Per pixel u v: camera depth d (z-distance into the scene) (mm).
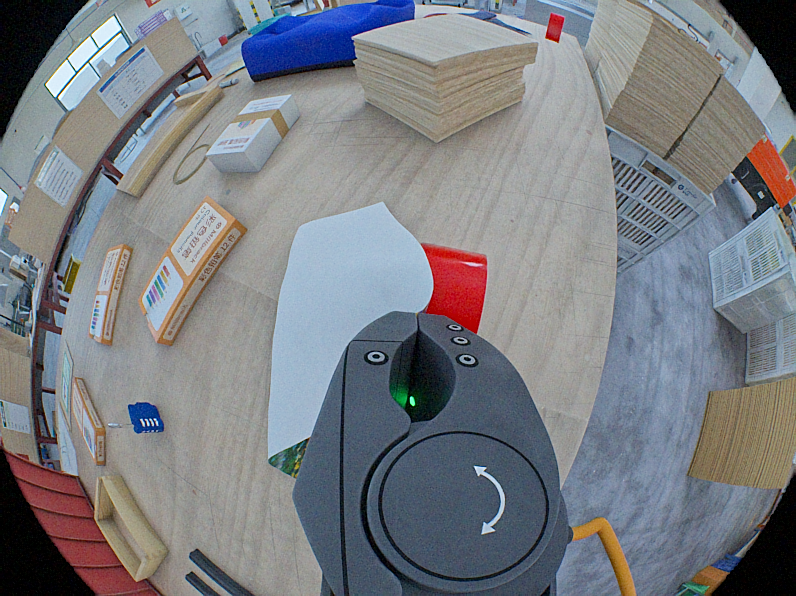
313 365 184
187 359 254
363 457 51
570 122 324
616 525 610
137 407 200
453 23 247
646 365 843
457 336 107
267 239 292
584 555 585
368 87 324
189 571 143
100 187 2040
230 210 316
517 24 513
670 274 951
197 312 272
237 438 223
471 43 214
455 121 298
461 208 281
